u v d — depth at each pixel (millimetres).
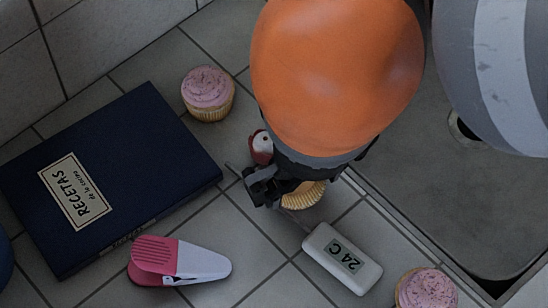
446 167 1205
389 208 974
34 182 988
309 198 940
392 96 622
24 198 978
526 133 505
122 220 959
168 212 978
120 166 995
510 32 484
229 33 1112
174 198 971
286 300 923
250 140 990
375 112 620
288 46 605
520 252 1136
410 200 1181
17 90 994
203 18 1126
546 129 492
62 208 969
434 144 1225
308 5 613
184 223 975
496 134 523
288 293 927
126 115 1031
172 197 972
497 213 1166
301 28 604
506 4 489
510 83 490
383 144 1228
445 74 528
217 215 978
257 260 948
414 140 1230
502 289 952
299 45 601
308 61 600
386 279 931
